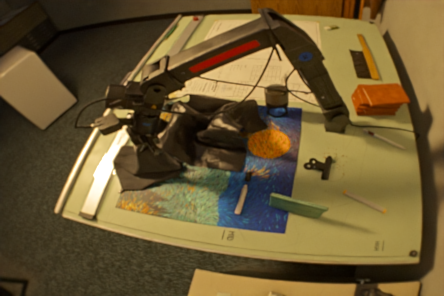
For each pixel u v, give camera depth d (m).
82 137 2.086
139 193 0.690
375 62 0.886
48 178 1.877
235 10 2.922
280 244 0.565
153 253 1.442
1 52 2.642
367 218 0.567
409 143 0.668
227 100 0.830
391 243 0.515
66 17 3.243
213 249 0.578
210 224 0.616
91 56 2.893
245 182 0.673
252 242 0.577
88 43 3.149
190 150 0.735
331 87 0.538
